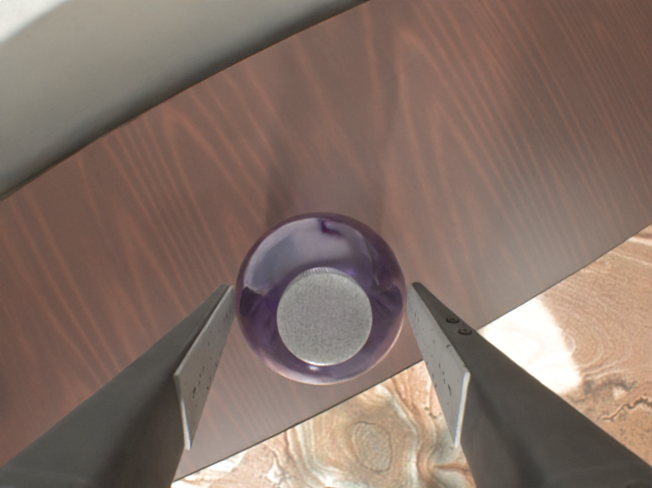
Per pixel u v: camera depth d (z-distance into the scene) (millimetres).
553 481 55
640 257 259
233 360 253
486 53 253
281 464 254
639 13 256
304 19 849
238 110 249
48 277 248
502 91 254
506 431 69
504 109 254
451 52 252
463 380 89
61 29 518
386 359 256
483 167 255
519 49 254
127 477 62
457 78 253
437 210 254
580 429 64
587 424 65
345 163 252
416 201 254
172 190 249
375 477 256
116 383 81
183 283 251
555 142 256
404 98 252
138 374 85
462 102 253
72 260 248
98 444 62
